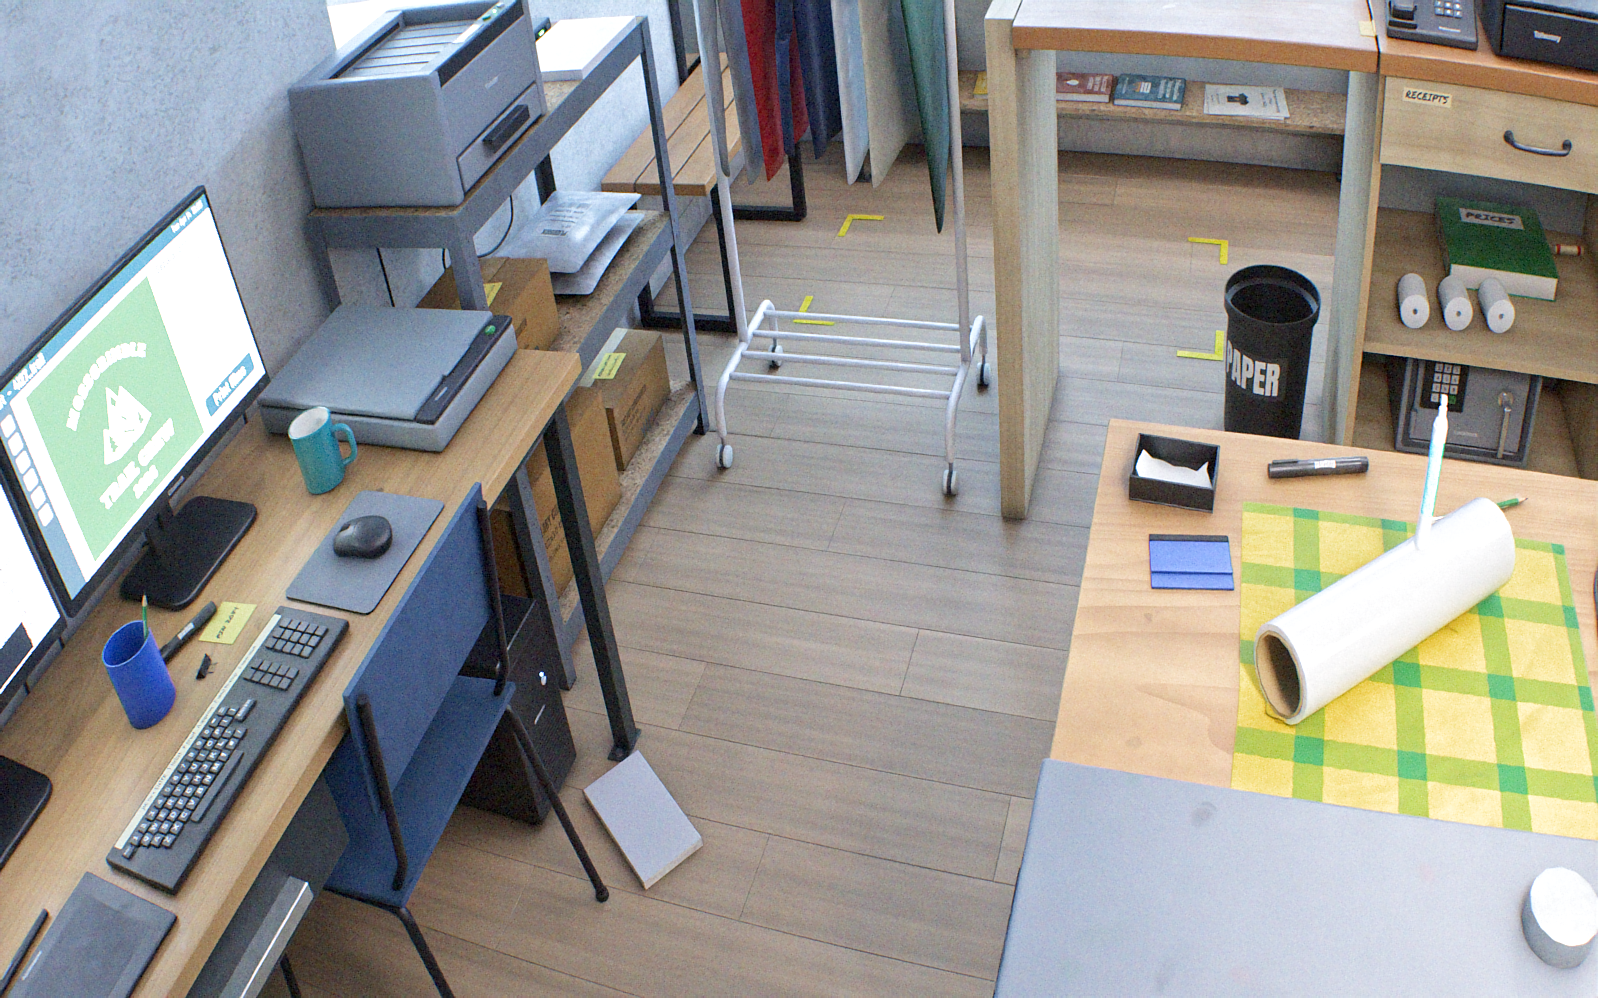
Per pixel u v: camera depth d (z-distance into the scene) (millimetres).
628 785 2512
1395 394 2802
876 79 2626
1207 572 1388
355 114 2180
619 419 3037
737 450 3307
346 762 2017
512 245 2887
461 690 2102
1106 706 1279
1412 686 1229
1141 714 1264
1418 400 2685
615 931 2287
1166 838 899
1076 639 1352
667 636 2837
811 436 3306
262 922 1516
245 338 1998
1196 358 3330
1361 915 824
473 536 1870
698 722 2637
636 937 2272
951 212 4095
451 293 2603
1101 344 3434
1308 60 2158
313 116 2215
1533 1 1966
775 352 3539
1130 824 913
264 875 1517
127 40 1869
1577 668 1203
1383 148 2191
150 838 1477
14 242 1690
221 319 1942
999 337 2732
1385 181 2782
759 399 3462
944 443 3206
